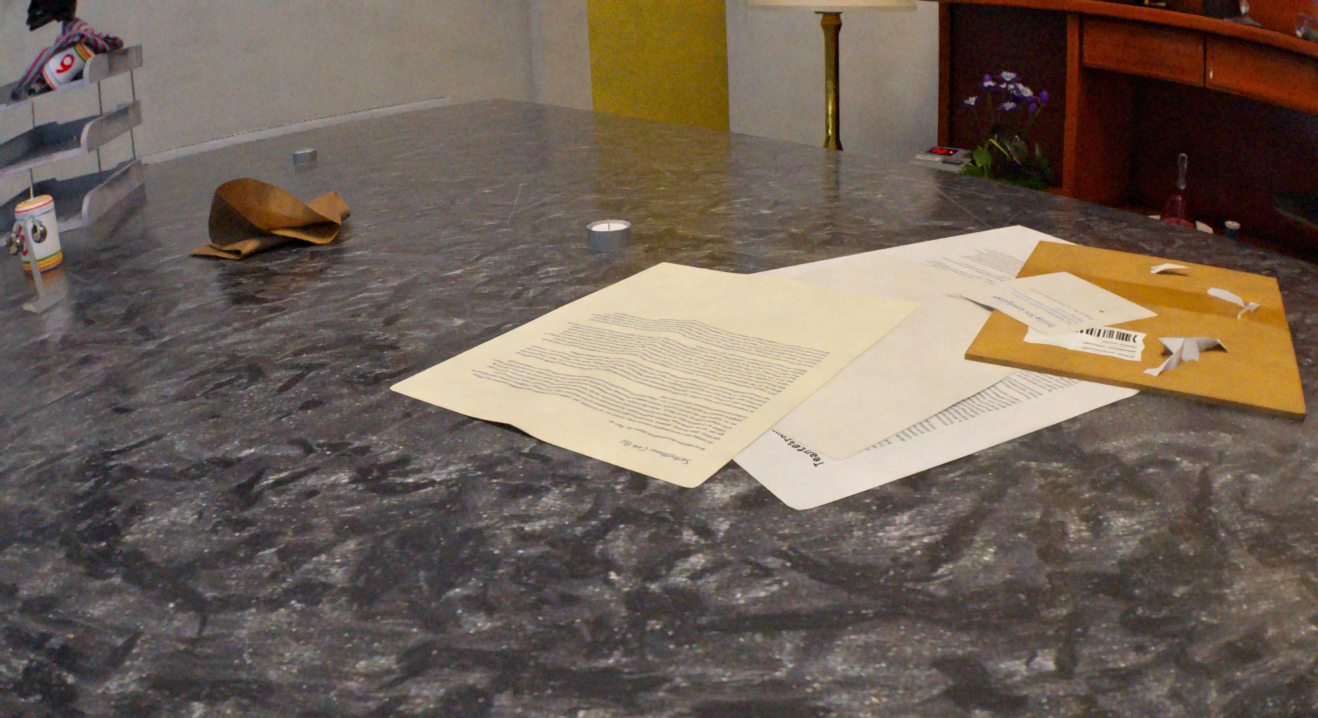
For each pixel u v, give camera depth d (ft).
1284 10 3.386
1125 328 1.873
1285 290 2.117
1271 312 1.932
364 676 1.019
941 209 2.906
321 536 1.301
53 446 1.575
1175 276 2.189
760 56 6.757
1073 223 2.728
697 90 10.512
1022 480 1.364
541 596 1.165
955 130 5.348
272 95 7.949
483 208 3.154
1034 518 1.265
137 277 2.656
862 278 2.264
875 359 1.809
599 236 2.609
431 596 1.167
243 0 7.496
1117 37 3.700
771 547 1.246
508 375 1.818
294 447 1.565
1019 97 3.718
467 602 1.155
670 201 3.112
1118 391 1.622
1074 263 2.296
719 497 1.373
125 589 1.157
